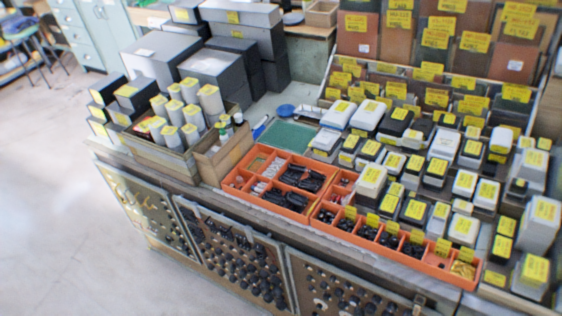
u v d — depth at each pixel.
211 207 1.225
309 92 1.517
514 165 0.975
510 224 0.906
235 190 1.119
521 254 0.871
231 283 1.615
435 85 1.219
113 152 1.400
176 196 1.302
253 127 1.372
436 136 1.075
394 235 0.953
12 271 1.973
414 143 1.066
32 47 4.019
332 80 1.386
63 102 3.268
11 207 2.349
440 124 1.096
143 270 1.875
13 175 2.591
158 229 1.632
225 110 1.336
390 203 0.961
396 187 1.023
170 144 1.132
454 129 1.083
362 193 0.995
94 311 1.740
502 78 1.155
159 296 1.756
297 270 1.140
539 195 0.916
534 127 1.126
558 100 1.041
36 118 3.128
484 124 1.184
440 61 1.230
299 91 1.532
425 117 1.245
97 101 1.392
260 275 1.275
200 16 1.499
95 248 2.018
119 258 1.948
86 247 2.031
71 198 2.338
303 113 1.348
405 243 0.926
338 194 1.096
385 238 0.926
